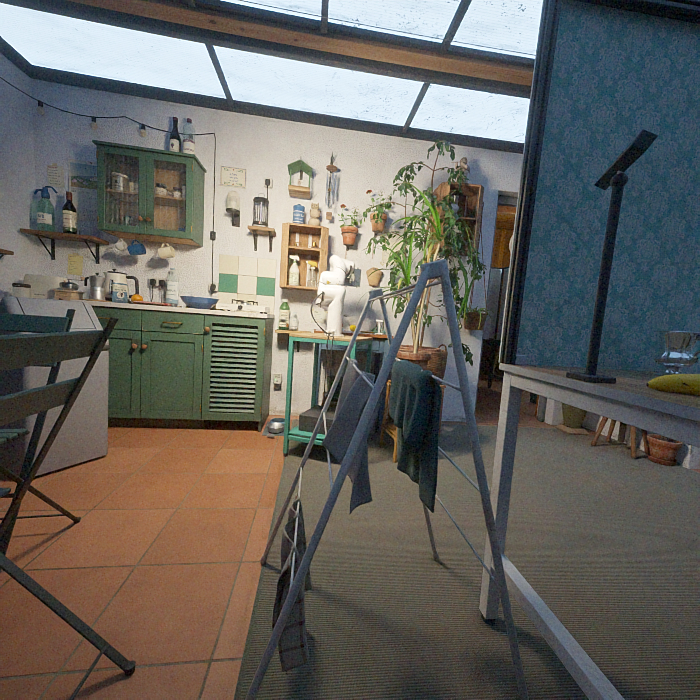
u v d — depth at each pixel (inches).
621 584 46.98
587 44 35.50
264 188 106.53
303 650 28.92
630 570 49.96
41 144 98.37
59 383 26.60
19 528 50.02
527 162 35.10
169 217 103.75
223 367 102.26
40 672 31.26
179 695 29.93
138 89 99.56
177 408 92.33
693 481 84.40
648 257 38.90
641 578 48.52
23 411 24.23
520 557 50.62
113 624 36.01
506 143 113.59
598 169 37.04
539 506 65.92
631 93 36.67
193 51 84.43
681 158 38.20
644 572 49.82
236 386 93.40
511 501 66.96
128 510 55.63
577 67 35.60
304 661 29.05
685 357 34.12
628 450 103.94
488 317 180.91
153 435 88.49
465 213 115.04
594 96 36.16
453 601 41.58
